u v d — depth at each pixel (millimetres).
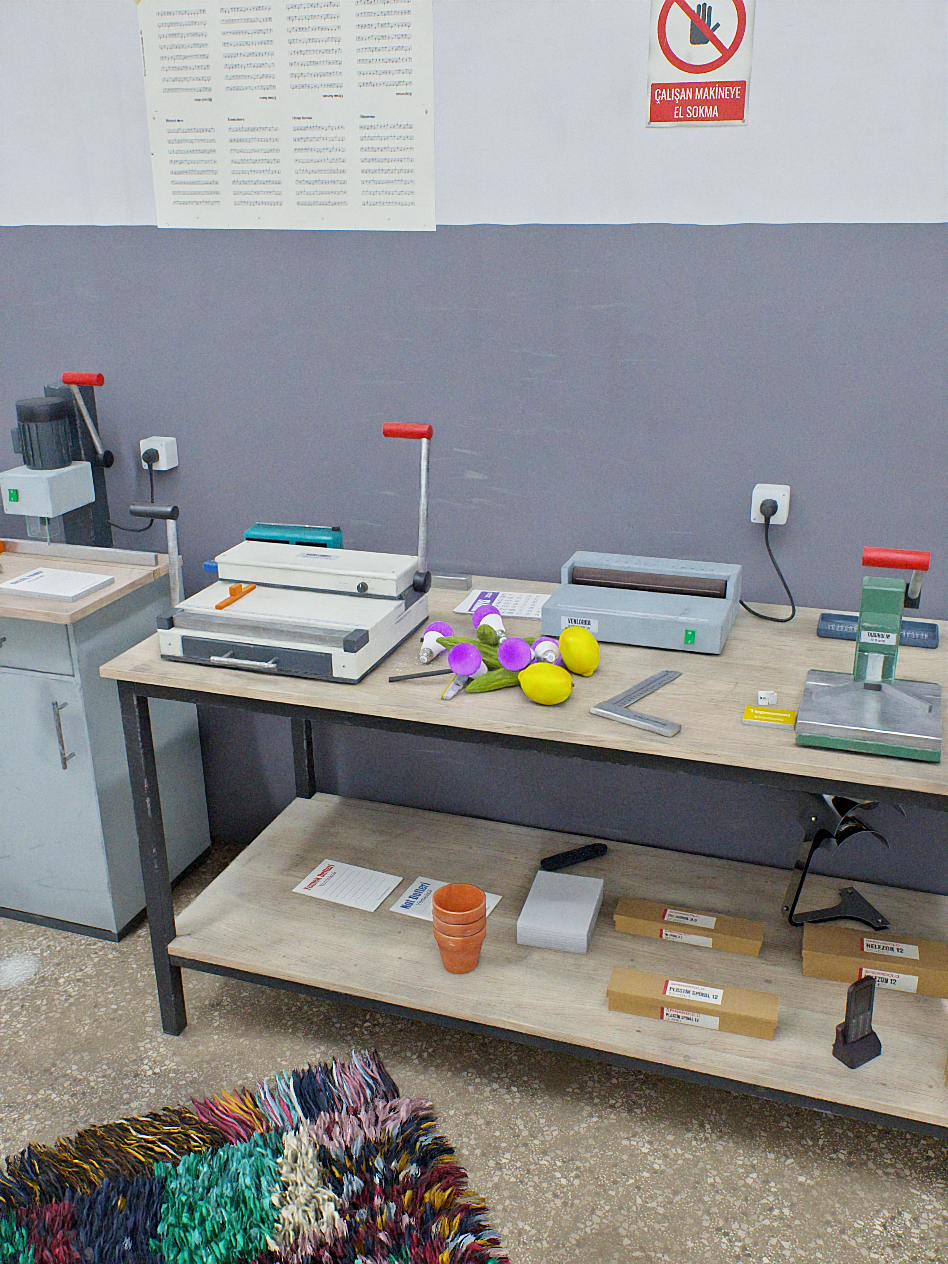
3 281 2977
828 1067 2141
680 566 2483
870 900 2631
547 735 2006
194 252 2775
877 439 2409
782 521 2478
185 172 2713
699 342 2461
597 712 2044
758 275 2378
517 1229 2110
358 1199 2156
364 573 2334
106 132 2745
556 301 2531
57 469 2813
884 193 2253
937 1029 2231
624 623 2322
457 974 2406
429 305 2628
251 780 3262
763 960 2435
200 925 2578
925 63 2158
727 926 2475
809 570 2547
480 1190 2192
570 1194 2181
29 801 2853
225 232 2731
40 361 3022
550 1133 2321
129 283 2860
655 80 2316
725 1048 2191
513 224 2506
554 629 2377
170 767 3060
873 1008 2290
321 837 2917
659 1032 2235
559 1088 2435
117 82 2694
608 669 2239
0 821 2911
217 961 2478
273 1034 2602
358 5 2457
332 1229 2109
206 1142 2285
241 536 3001
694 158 2343
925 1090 2083
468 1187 2199
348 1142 2285
